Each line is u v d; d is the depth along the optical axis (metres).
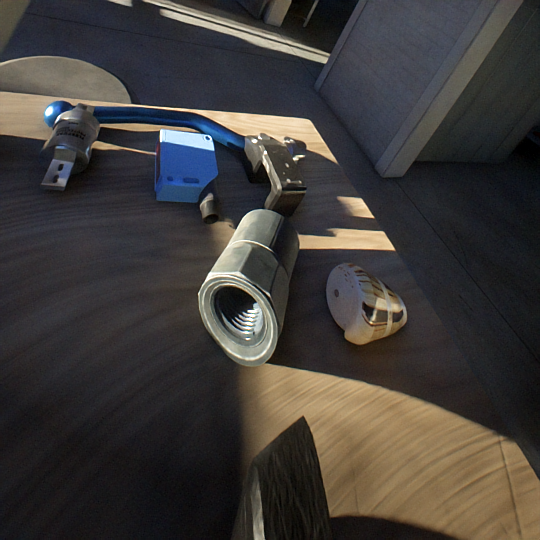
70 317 0.163
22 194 0.196
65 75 0.650
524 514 0.200
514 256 1.614
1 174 0.202
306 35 3.300
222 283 0.165
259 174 0.271
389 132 1.756
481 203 1.874
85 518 0.142
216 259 0.207
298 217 0.262
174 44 2.101
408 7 1.811
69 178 0.215
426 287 1.238
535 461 1.064
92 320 0.163
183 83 1.772
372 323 0.189
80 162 0.212
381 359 0.201
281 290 0.169
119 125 0.273
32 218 0.188
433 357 0.217
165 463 0.150
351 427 0.177
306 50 2.929
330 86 2.210
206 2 3.003
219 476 0.153
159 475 0.148
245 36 2.663
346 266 0.207
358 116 1.957
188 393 0.159
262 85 2.079
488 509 0.192
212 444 0.155
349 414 0.179
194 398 0.159
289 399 0.171
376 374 0.195
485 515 0.190
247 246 0.180
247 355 0.166
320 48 3.122
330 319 0.203
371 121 1.870
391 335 0.212
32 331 0.158
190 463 0.152
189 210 0.230
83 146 0.210
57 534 0.141
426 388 0.204
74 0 2.094
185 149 0.257
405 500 0.176
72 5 2.030
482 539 0.186
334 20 4.295
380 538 0.167
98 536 0.142
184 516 0.147
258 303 0.161
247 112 1.767
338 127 2.000
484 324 1.245
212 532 0.148
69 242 0.184
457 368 0.221
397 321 0.206
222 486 0.152
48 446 0.146
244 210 0.248
